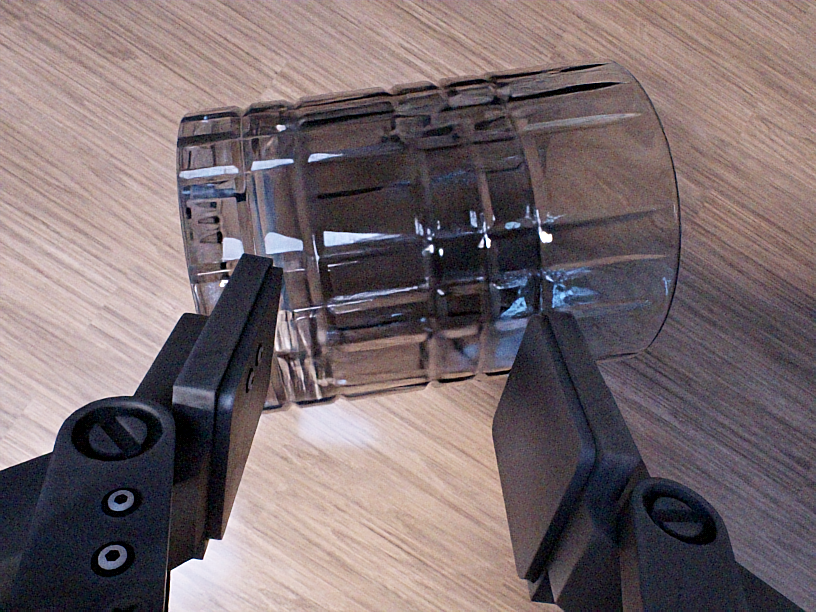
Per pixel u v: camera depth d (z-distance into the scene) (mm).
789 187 225
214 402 75
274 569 181
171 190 195
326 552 184
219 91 202
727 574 71
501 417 122
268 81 205
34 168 191
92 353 184
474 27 218
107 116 196
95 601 53
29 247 187
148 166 195
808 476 208
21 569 54
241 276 99
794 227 222
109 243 190
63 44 198
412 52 214
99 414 72
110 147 195
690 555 72
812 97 232
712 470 204
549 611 189
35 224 188
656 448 202
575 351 101
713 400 208
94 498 61
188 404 75
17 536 62
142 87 199
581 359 99
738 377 210
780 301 217
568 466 86
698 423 206
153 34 203
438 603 186
